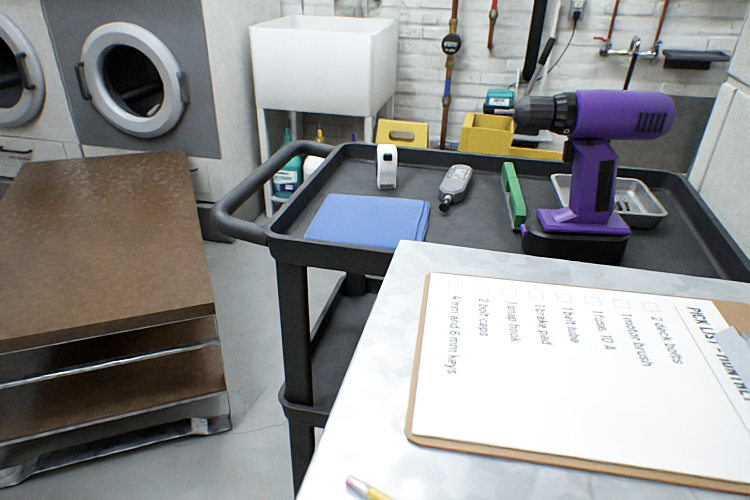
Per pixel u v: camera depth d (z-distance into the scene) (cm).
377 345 46.2
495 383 41.7
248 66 243.3
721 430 38.1
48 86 232.0
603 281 56.0
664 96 65.5
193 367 150.5
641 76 252.8
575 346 45.8
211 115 220.5
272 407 159.6
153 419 154.9
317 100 235.0
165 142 231.9
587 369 43.3
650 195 89.0
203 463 142.1
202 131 225.1
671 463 35.5
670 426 38.3
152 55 209.2
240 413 157.4
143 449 145.8
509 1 250.4
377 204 88.1
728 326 48.7
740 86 85.4
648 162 269.4
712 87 248.5
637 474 35.0
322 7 270.5
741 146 81.2
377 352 45.4
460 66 269.0
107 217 169.1
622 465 35.6
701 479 34.8
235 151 241.4
